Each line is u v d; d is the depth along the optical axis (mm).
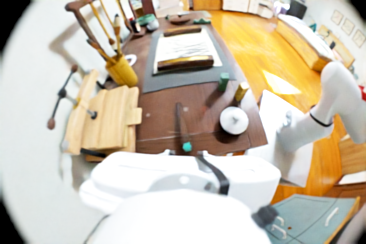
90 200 57
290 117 375
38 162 93
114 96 268
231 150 267
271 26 2056
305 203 464
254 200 76
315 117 221
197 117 302
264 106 470
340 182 546
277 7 2028
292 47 1647
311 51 1150
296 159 371
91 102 273
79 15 108
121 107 253
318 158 843
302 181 330
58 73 158
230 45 1555
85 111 188
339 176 648
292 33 1416
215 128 289
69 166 195
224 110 280
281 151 393
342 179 552
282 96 1168
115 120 241
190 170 82
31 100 80
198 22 510
